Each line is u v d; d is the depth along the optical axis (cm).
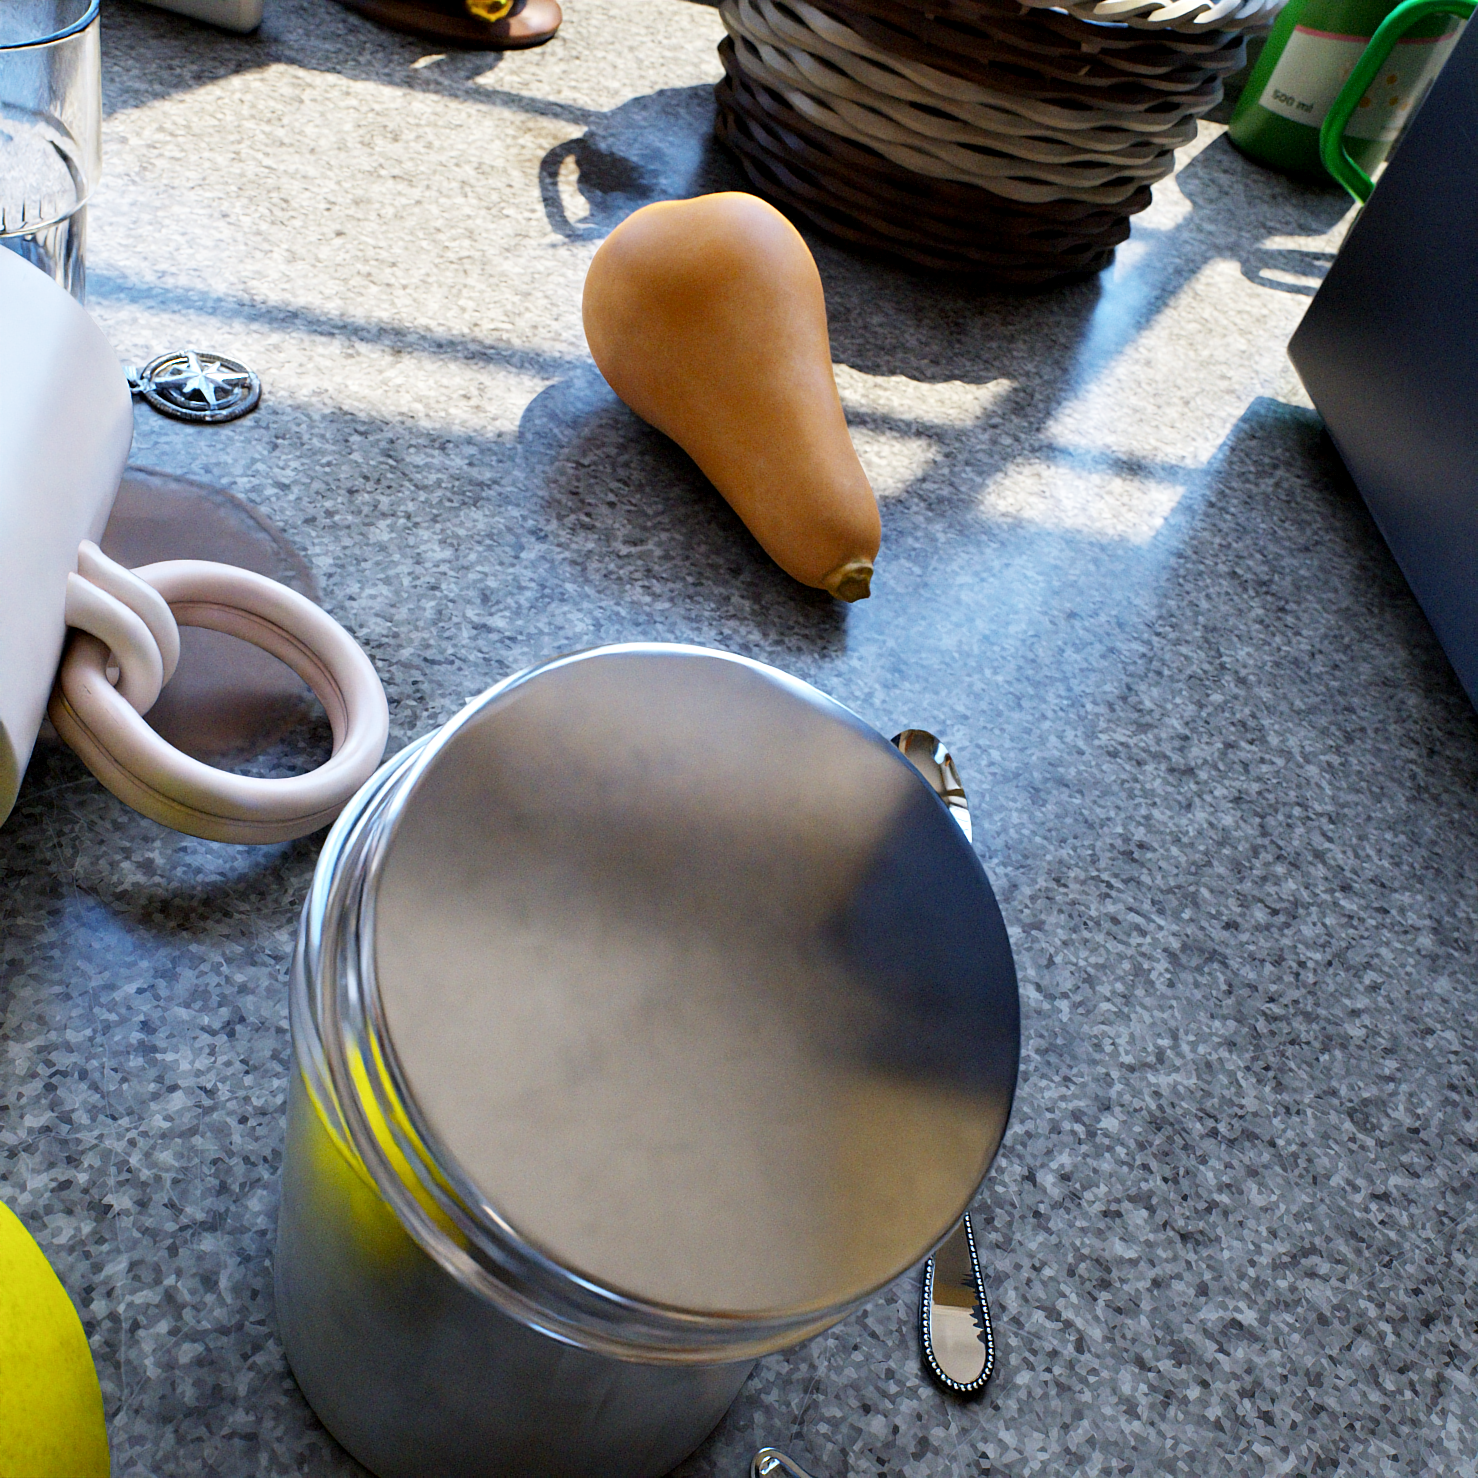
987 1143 19.2
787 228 42.0
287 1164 22.2
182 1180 26.7
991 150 52.7
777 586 41.6
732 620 40.2
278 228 47.6
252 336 43.5
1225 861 38.6
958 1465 26.6
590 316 42.1
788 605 41.2
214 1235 26.2
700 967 18.6
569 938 18.1
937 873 20.8
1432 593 45.1
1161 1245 30.6
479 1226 16.5
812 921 19.6
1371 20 65.8
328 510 39.3
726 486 41.2
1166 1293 29.9
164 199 47.1
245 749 33.5
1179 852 38.4
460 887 17.8
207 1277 25.7
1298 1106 33.8
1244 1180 32.1
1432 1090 35.1
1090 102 50.3
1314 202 69.3
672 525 42.3
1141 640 44.0
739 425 40.3
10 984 28.4
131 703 30.5
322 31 57.2
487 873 18.0
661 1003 18.2
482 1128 16.7
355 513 39.5
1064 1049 33.3
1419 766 43.1
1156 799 39.5
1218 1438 28.1
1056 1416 27.6
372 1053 16.9
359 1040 17.3
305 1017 19.1
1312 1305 30.5
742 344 40.3
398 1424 22.4
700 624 39.8
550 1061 17.3
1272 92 68.7
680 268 40.3
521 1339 19.6
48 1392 19.0
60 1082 27.4
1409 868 40.1
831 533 39.7
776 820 20.1
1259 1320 30.0
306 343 43.9
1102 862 37.5
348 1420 23.4
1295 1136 33.2
